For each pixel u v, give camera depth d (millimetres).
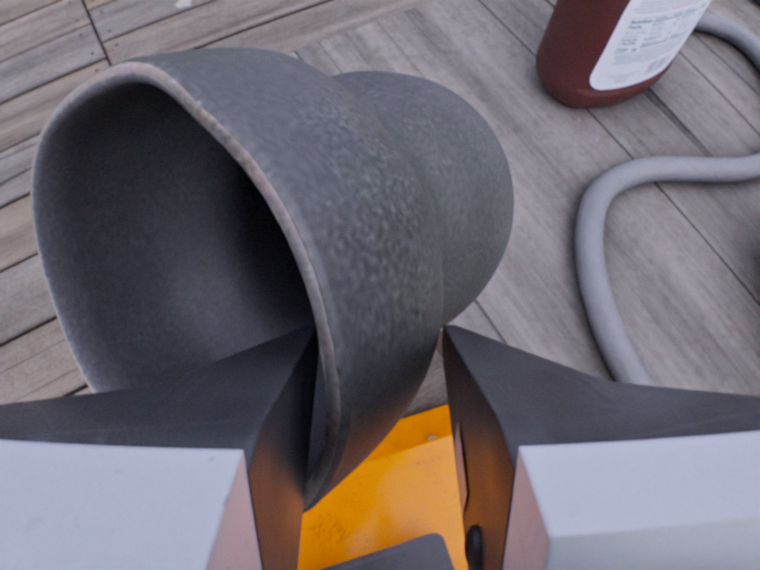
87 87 89
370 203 84
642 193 373
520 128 391
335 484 96
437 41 426
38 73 1209
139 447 50
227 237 153
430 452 279
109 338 136
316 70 100
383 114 123
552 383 72
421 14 439
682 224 364
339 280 78
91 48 1249
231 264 154
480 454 70
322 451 87
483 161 133
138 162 132
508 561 54
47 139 103
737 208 374
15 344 926
